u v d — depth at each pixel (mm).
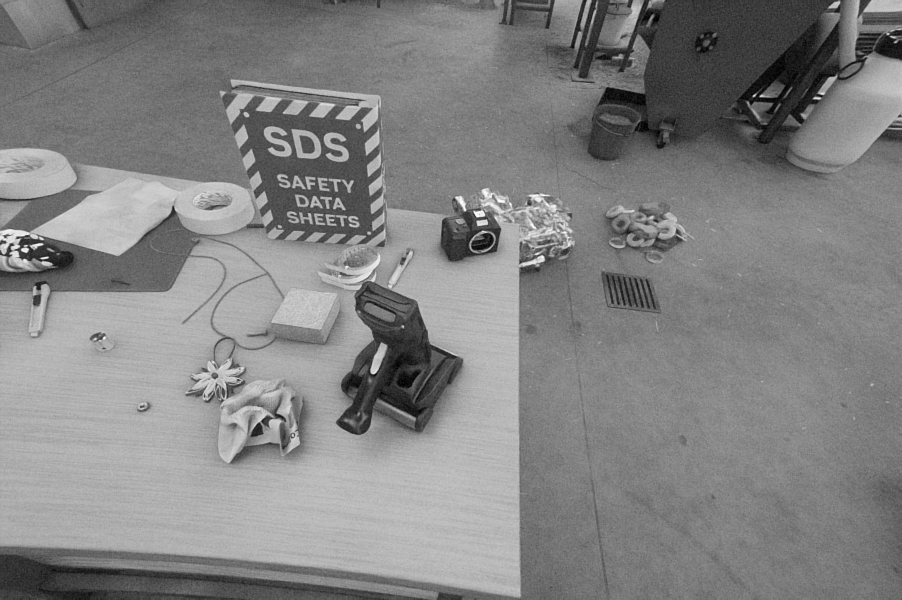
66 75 3258
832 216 2729
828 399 1832
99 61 3463
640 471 1560
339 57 4005
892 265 2438
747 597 1342
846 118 2838
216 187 1032
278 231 966
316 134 803
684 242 2486
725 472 1586
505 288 928
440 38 4548
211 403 704
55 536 579
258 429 674
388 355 610
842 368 1945
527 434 1620
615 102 3738
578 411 1702
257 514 600
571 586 1313
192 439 664
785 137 3419
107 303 829
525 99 3692
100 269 882
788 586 1373
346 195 895
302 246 975
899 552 1473
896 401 1852
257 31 4231
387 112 3359
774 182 2973
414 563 572
